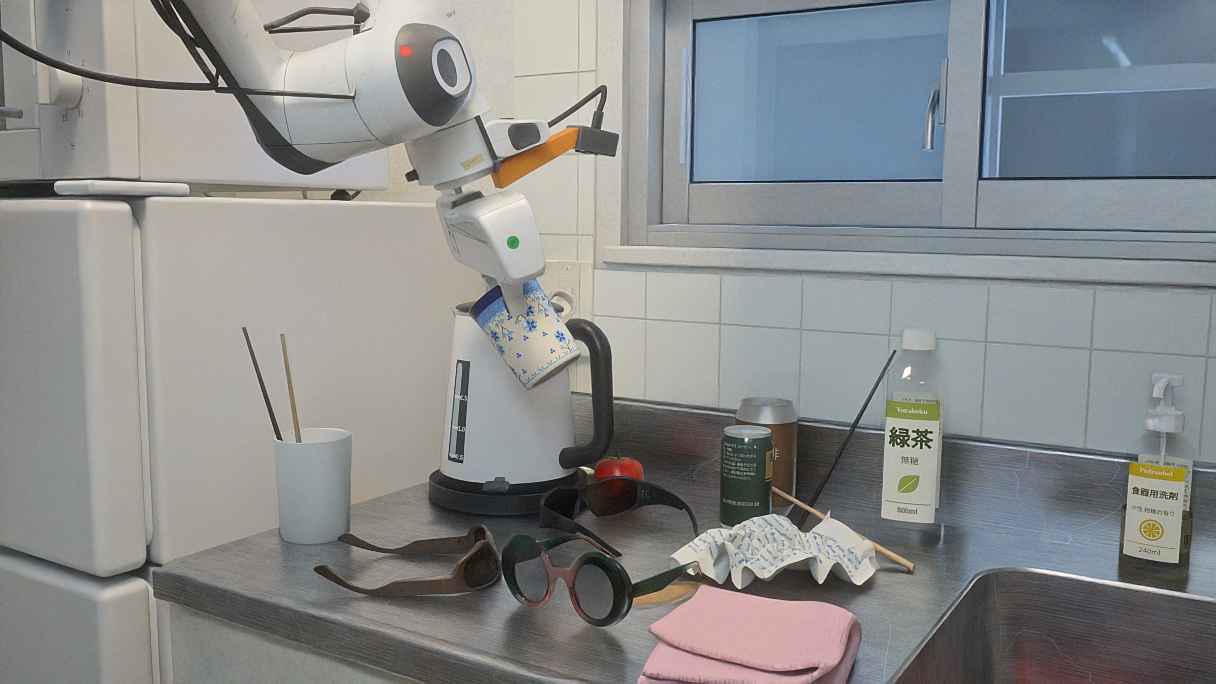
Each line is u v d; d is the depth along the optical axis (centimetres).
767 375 124.2
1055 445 108.1
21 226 98.2
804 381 121.9
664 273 130.2
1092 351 105.4
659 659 73.0
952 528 112.3
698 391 129.2
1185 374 101.2
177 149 101.6
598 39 132.5
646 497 116.7
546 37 135.9
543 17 135.9
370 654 83.1
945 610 88.5
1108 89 105.5
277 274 111.9
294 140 87.8
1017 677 99.8
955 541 107.7
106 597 97.6
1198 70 101.2
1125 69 104.5
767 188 128.4
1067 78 107.4
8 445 103.0
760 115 128.8
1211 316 99.6
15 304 100.0
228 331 107.0
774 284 122.7
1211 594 92.5
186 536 104.4
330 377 119.5
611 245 134.4
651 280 131.2
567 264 136.6
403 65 83.9
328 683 88.4
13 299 100.1
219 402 106.7
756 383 125.1
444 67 87.1
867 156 122.4
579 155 135.0
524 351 104.1
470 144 95.5
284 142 87.8
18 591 104.7
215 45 80.7
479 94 97.0
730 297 125.8
